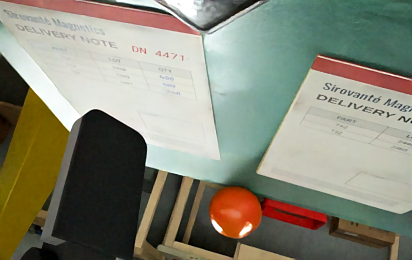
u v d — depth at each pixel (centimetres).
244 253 184.5
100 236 9.3
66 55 28.4
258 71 23.5
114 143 10.8
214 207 43.1
